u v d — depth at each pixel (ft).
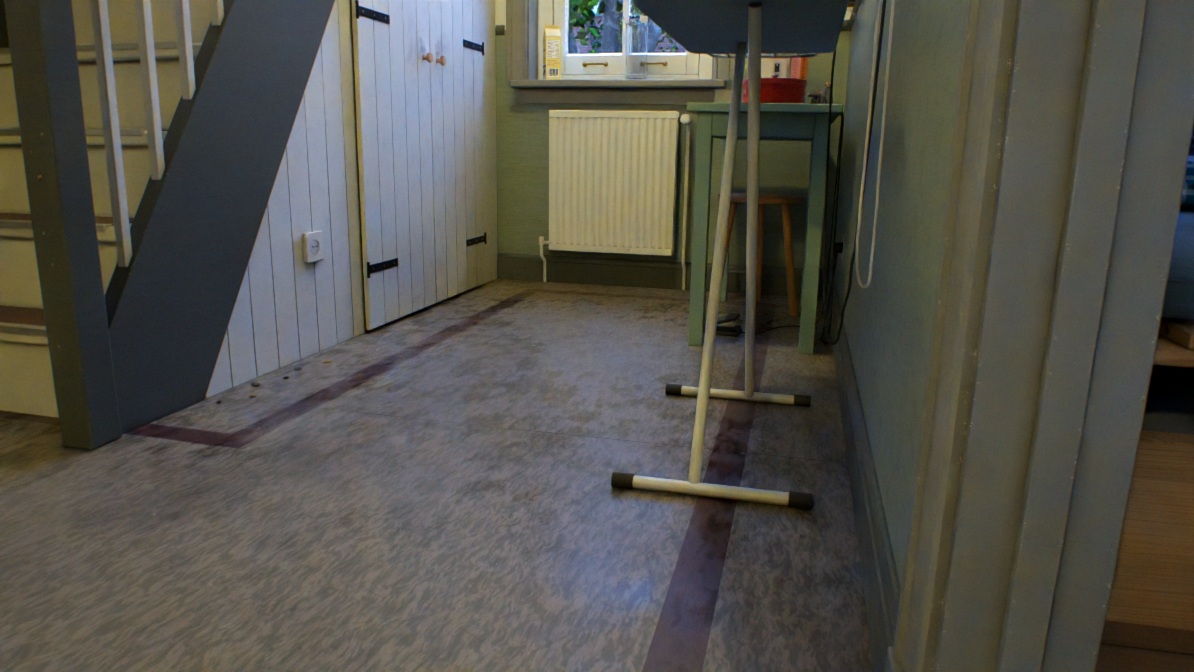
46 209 4.932
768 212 11.311
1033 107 1.881
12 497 4.544
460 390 6.757
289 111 7.149
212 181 6.271
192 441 5.479
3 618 3.380
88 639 3.259
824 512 4.584
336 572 3.841
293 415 6.051
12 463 5.026
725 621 3.502
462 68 10.484
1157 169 1.845
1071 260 1.894
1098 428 2.000
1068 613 2.118
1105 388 1.976
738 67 5.763
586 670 3.154
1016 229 1.948
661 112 11.031
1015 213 1.941
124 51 6.516
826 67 10.715
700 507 4.624
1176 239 3.418
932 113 3.102
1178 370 4.372
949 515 2.178
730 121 5.616
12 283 6.307
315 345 7.842
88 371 5.195
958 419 2.118
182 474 4.930
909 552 2.461
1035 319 1.982
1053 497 2.022
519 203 12.167
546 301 10.723
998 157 1.959
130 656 3.160
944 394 2.235
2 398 5.986
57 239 4.961
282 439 5.557
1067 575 2.097
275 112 6.959
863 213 6.266
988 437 2.071
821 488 4.913
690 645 3.326
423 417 6.069
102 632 3.310
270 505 4.537
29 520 4.274
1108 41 1.778
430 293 10.060
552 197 11.670
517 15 11.513
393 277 9.104
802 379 7.267
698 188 8.079
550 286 11.883
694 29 5.281
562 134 11.434
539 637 3.364
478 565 3.937
